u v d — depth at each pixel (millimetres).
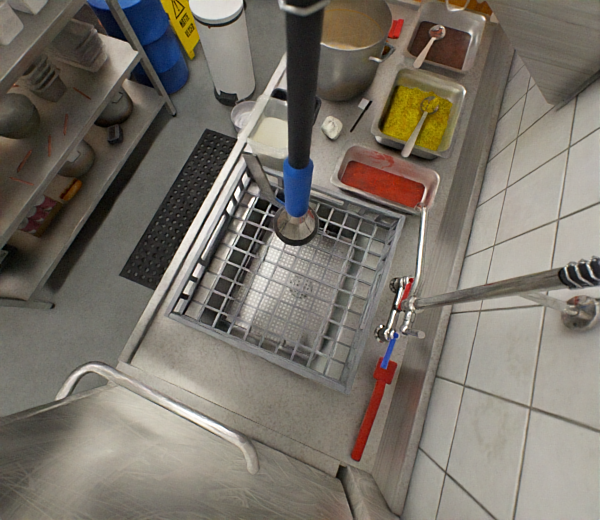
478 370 500
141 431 544
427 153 908
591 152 441
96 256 1775
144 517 360
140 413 609
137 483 411
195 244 859
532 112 652
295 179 285
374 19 945
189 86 2159
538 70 523
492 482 389
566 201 452
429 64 995
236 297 1020
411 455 575
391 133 969
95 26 2329
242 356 769
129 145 1774
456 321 627
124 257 1773
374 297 719
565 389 341
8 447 381
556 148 524
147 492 402
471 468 433
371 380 752
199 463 519
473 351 532
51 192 1680
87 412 534
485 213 684
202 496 439
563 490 303
